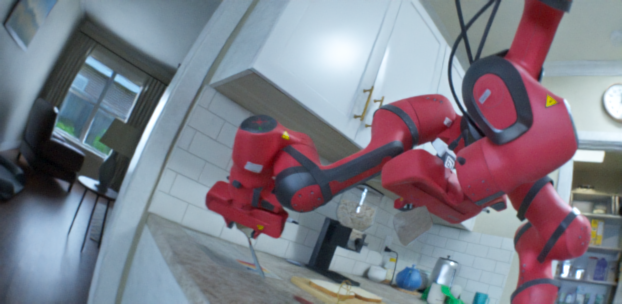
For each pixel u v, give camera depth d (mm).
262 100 877
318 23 823
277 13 762
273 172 605
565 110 268
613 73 1285
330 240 1208
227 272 587
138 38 4049
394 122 574
